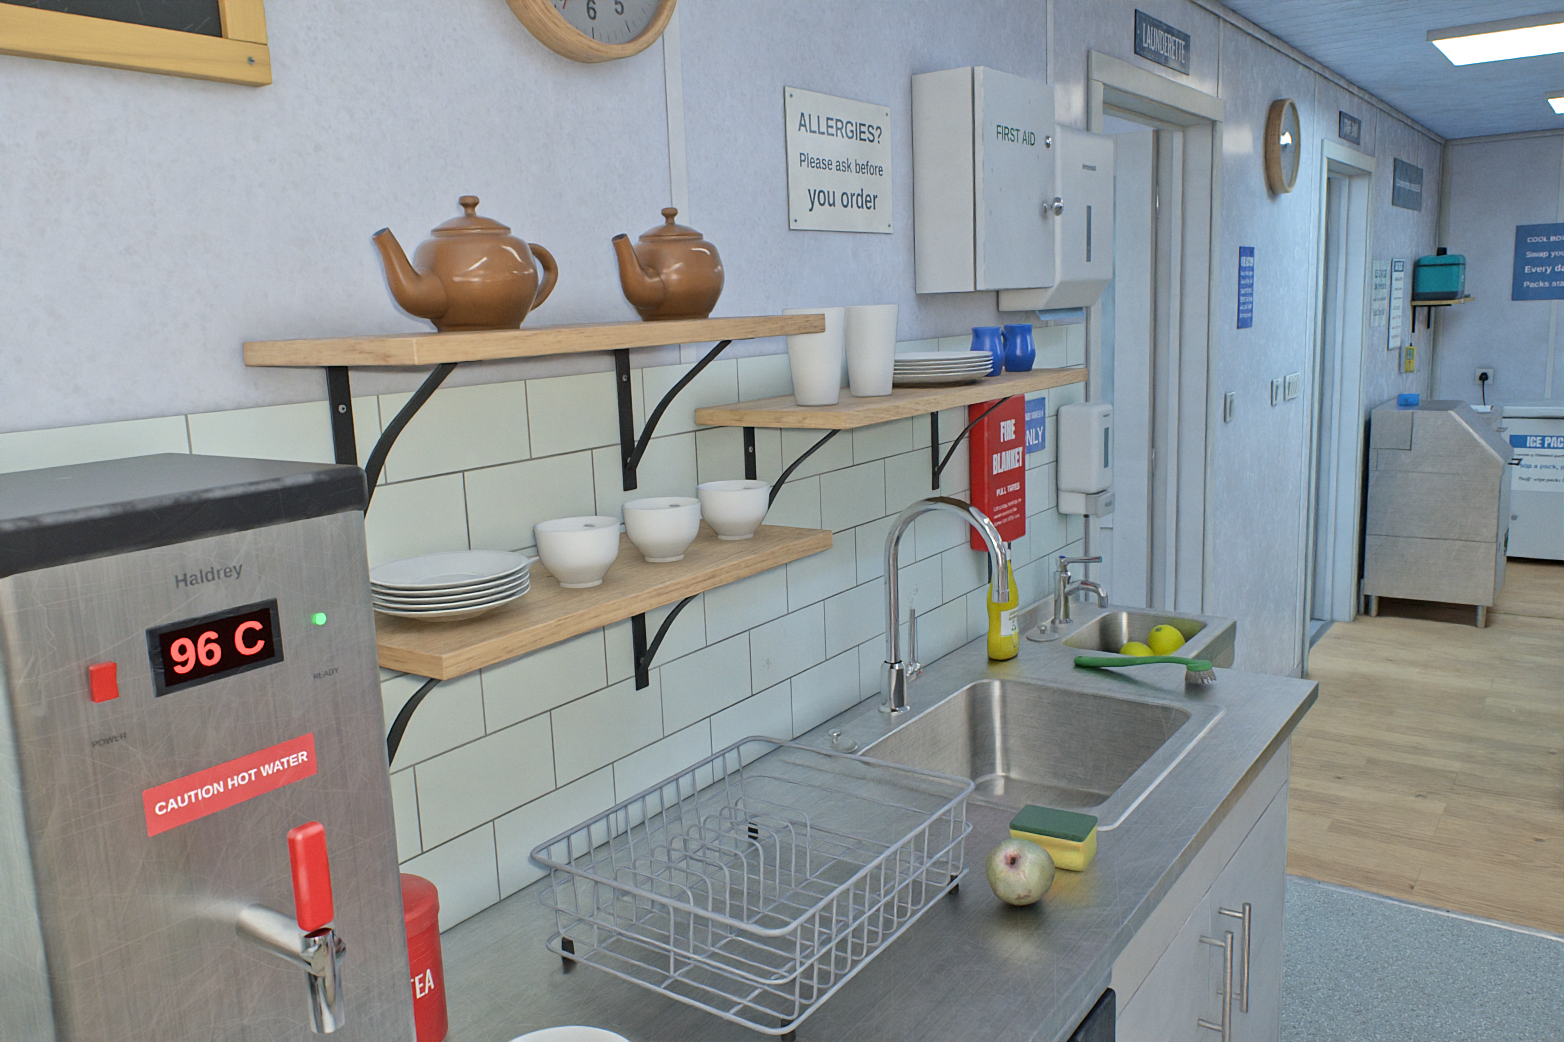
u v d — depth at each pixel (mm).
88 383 999
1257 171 3853
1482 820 3570
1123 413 3673
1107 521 3759
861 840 1476
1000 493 2346
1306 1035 2589
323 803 860
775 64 1737
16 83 940
